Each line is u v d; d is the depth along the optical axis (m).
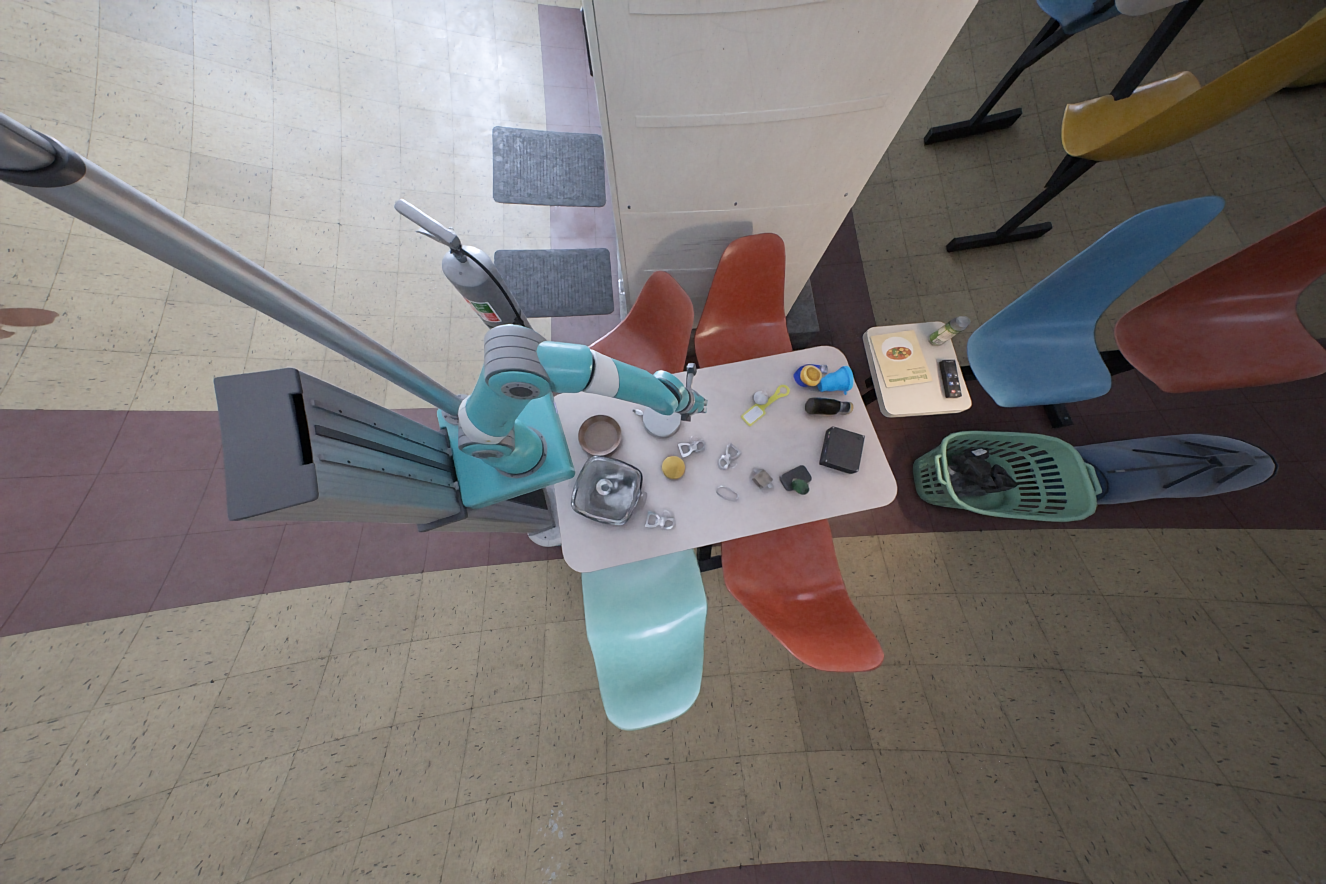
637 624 1.187
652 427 1.046
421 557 1.642
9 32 2.224
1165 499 1.851
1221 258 2.204
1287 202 2.282
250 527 1.662
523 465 0.776
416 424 0.750
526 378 0.426
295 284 1.993
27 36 2.228
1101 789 1.539
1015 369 1.517
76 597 1.593
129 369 1.832
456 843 1.399
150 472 1.715
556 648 1.558
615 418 1.081
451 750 1.460
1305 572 1.787
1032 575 1.730
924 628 1.644
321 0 2.466
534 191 2.245
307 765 1.453
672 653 1.033
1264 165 2.345
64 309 1.891
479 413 0.535
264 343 1.896
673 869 1.396
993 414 1.949
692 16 0.804
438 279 2.052
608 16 0.796
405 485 0.652
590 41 0.822
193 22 2.345
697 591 1.211
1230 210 2.279
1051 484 1.681
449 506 0.763
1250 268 1.501
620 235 1.235
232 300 1.948
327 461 0.521
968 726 1.556
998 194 2.339
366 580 1.612
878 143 1.060
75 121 2.138
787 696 1.544
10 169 0.361
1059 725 1.581
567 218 2.212
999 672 1.615
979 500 1.813
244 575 1.612
